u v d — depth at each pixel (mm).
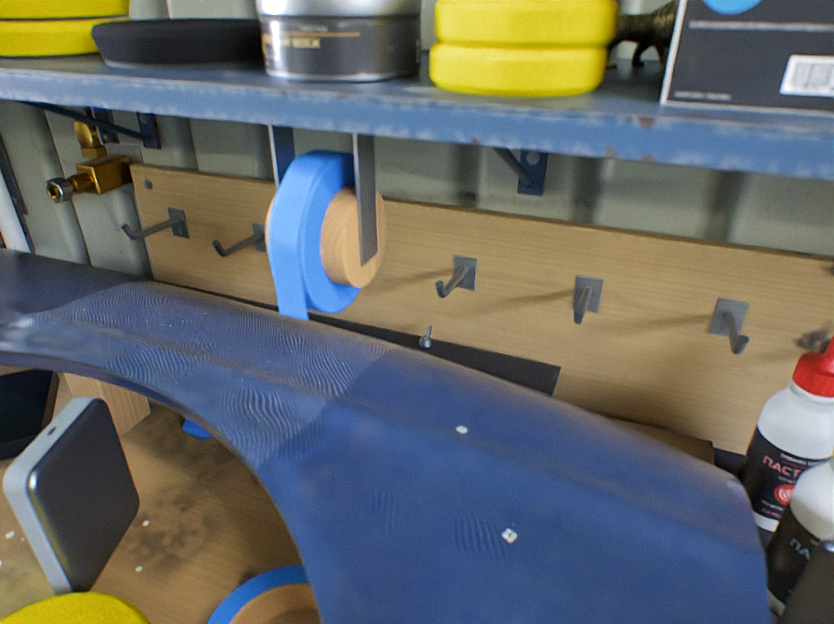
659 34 387
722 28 258
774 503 471
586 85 303
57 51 435
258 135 631
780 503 469
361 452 355
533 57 286
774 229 479
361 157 356
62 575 388
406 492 329
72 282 579
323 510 303
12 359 429
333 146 596
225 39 386
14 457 495
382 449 359
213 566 430
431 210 567
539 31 280
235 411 369
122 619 368
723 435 562
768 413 459
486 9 282
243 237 674
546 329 581
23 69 382
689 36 264
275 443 345
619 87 327
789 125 240
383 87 323
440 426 382
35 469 353
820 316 479
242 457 338
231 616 370
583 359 581
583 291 536
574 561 299
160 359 424
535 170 523
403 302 631
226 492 493
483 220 551
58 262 651
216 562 433
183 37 375
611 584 290
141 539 451
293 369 438
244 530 459
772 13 249
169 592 412
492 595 280
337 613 255
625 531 318
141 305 534
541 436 384
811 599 353
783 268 472
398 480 337
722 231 506
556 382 550
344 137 588
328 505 307
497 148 383
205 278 729
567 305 560
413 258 600
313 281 367
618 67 405
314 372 436
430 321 630
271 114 326
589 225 525
